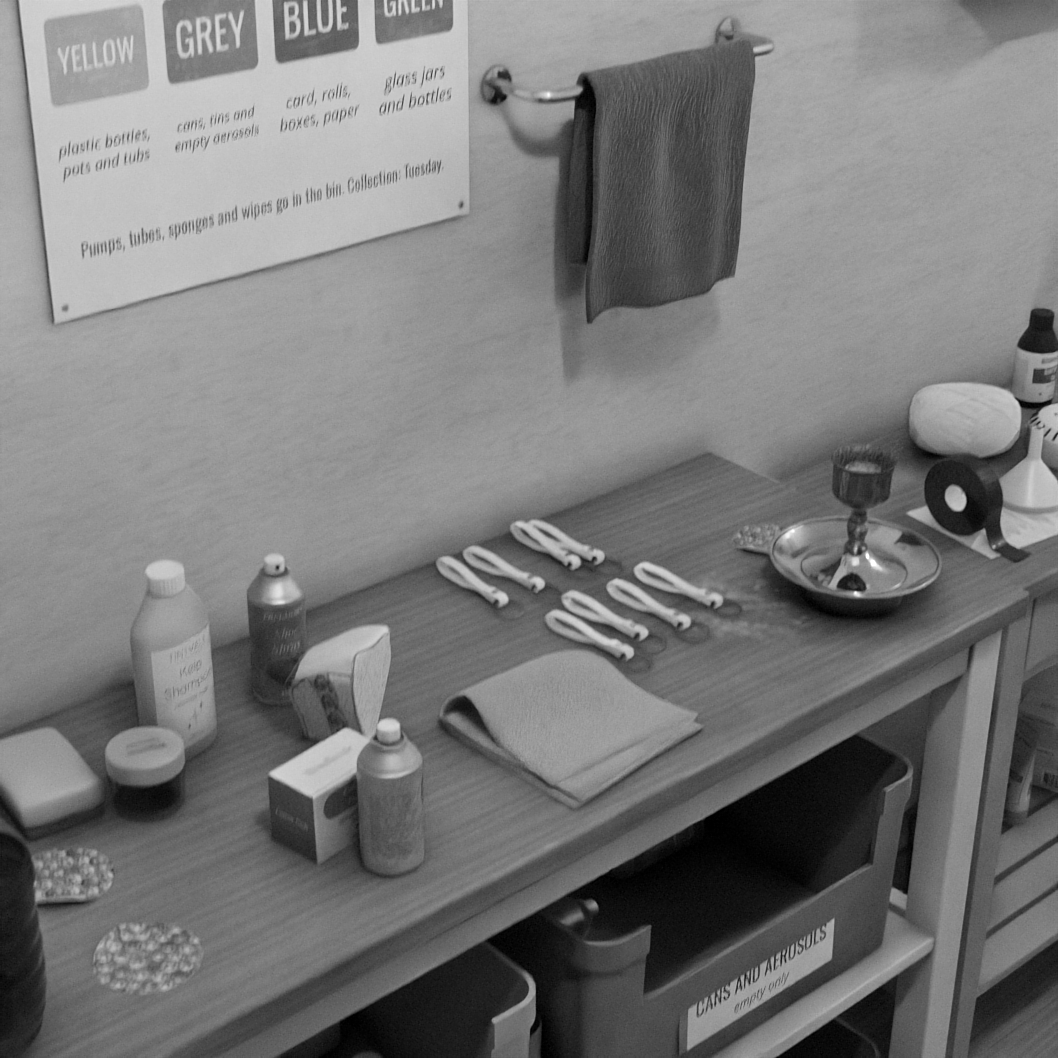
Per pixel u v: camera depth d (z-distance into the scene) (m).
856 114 2.097
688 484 2.050
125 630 1.676
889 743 2.605
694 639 1.760
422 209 1.729
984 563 2.025
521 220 1.821
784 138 2.032
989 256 2.362
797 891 2.055
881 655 1.742
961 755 1.901
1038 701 2.642
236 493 1.705
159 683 1.538
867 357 2.266
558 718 1.621
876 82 2.101
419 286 1.764
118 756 1.498
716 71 1.806
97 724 1.634
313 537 1.784
